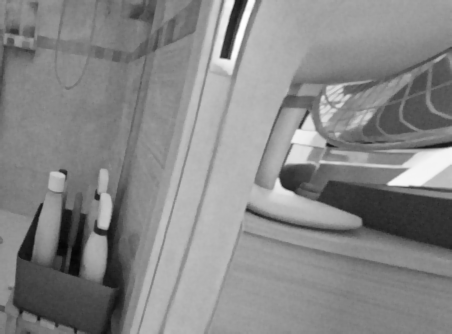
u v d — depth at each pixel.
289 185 0.904
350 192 0.704
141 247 0.632
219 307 0.666
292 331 0.641
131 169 0.936
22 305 0.749
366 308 0.603
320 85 0.613
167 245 0.511
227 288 0.651
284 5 0.386
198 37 0.454
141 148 0.832
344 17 0.565
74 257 1.007
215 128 0.449
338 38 0.567
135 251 0.681
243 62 0.408
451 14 0.557
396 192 0.657
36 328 0.767
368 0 0.565
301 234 0.576
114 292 0.678
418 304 0.590
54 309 0.728
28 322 0.768
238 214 0.475
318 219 0.594
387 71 0.595
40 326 0.763
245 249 0.621
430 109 0.577
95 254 0.686
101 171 0.898
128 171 0.976
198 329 0.540
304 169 0.877
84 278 0.704
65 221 1.037
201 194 0.478
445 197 0.629
